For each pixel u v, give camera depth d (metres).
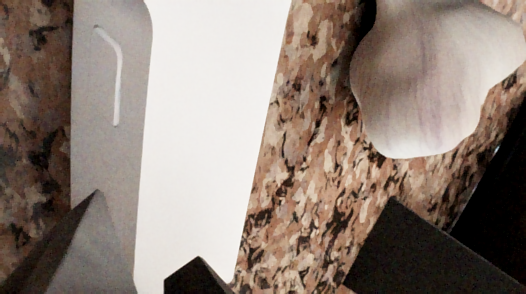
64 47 0.141
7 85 0.136
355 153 0.257
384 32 0.195
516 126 0.362
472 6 0.186
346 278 0.314
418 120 0.187
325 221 0.270
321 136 0.233
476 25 0.184
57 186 0.161
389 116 0.194
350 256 0.306
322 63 0.211
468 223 0.379
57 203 0.164
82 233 0.076
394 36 0.192
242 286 0.252
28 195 0.156
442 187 0.341
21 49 0.134
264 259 0.252
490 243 0.366
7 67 0.134
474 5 0.187
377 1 0.198
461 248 0.285
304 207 0.252
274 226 0.244
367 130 0.206
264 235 0.243
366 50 0.204
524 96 0.358
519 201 0.355
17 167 0.150
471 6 0.186
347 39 0.213
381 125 0.197
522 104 0.361
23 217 0.159
